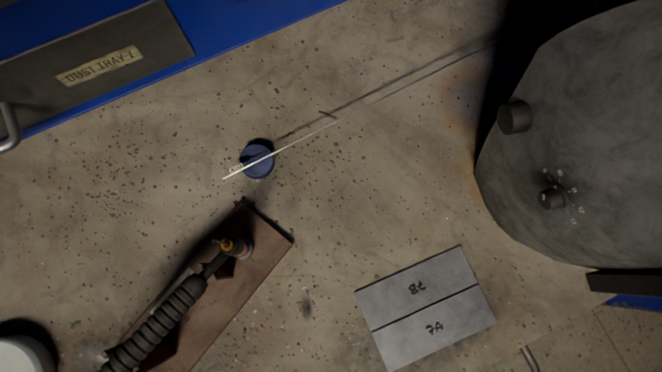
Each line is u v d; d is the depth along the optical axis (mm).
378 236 527
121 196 536
